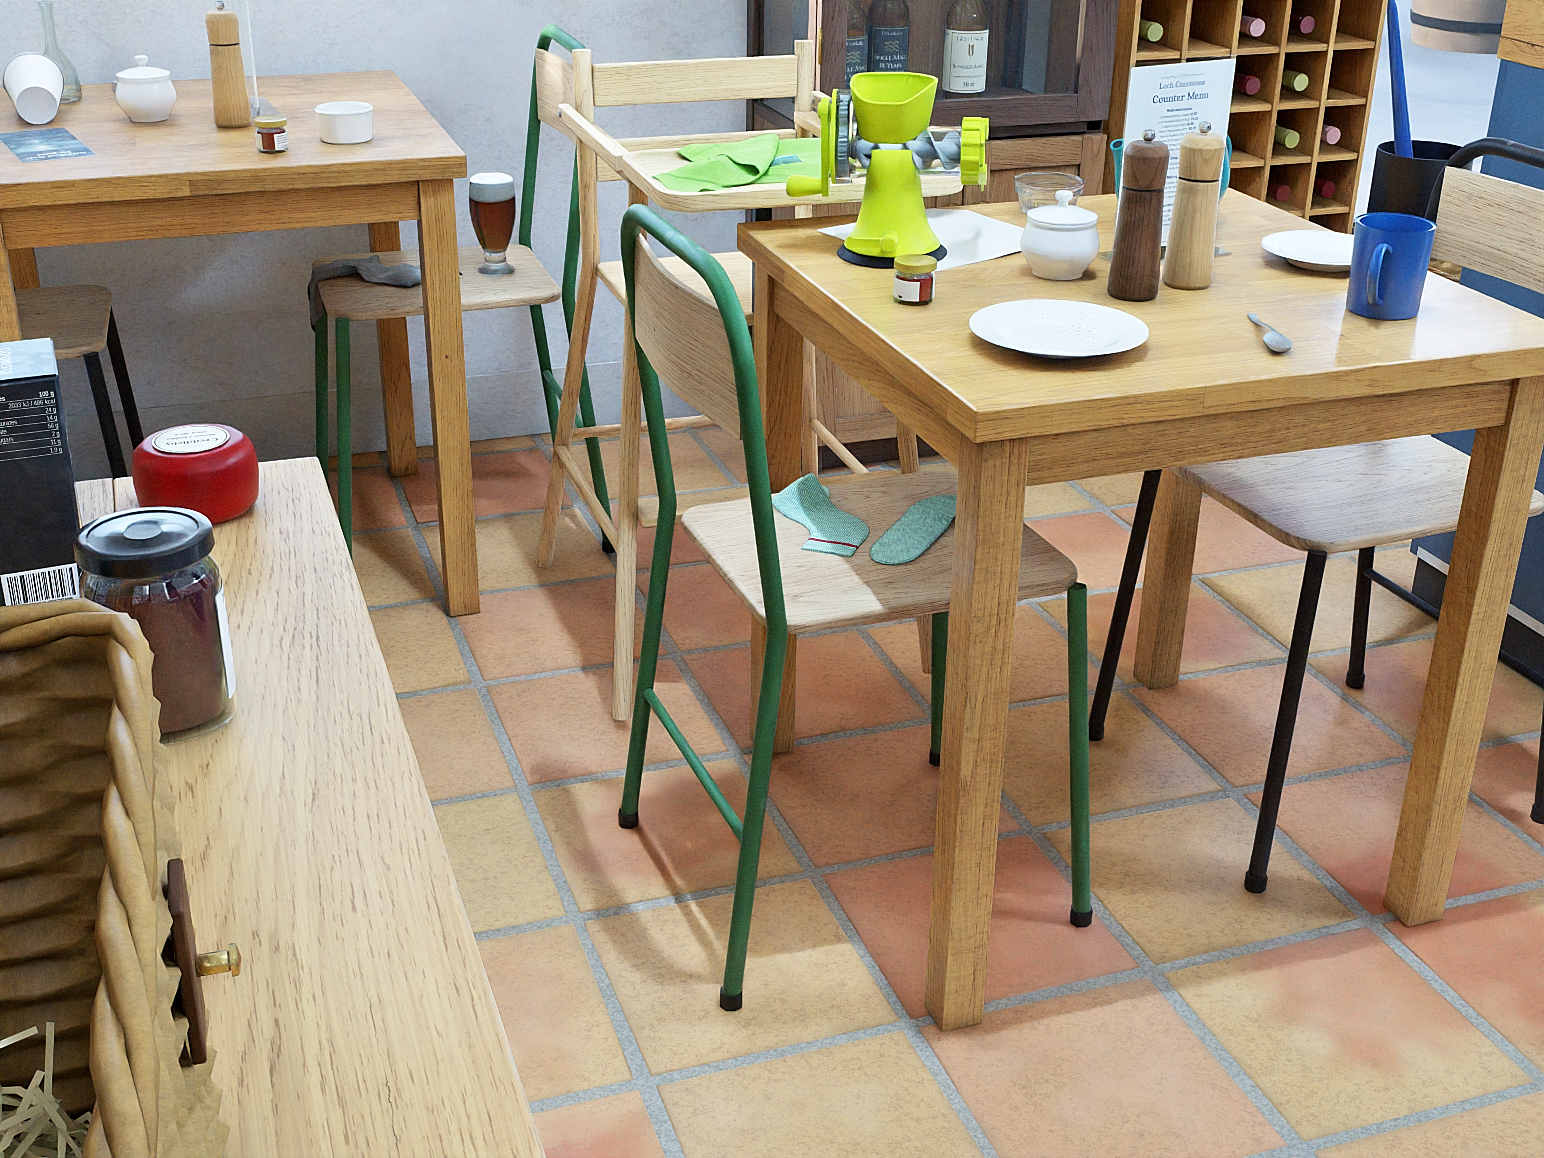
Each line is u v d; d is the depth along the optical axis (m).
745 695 2.669
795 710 2.631
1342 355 1.800
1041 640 2.837
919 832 2.348
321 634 0.977
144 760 0.469
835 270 2.055
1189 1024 2.011
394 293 2.927
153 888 0.425
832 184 2.203
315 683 0.928
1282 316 1.916
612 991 2.052
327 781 0.844
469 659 2.765
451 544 2.833
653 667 2.252
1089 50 3.243
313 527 1.104
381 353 3.305
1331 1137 1.854
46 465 0.955
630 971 2.082
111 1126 0.343
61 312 2.817
